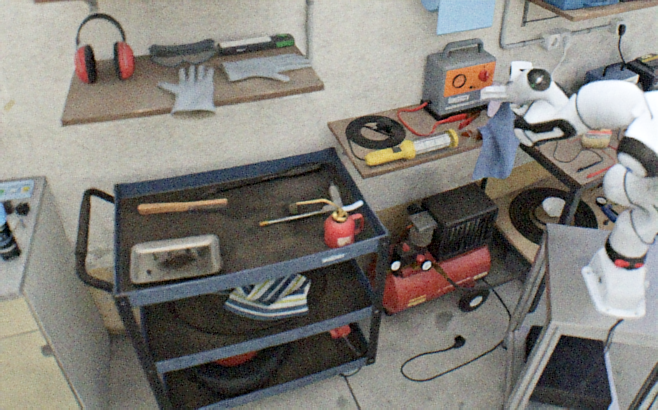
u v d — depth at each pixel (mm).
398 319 1738
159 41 1279
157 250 1127
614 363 1482
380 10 1531
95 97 1012
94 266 1414
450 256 1650
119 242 1138
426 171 1869
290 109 1519
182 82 1084
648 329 980
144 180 1392
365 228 1280
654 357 1490
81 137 1266
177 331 1197
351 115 1623
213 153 1459
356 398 1397
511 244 1848
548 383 1235
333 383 1451
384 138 1511
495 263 2025
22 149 1200
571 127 1025
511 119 1509
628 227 1065
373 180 1769
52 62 1170
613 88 914
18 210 1069
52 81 1184
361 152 1435
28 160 1216
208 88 1058
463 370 1502
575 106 1012
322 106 1563
